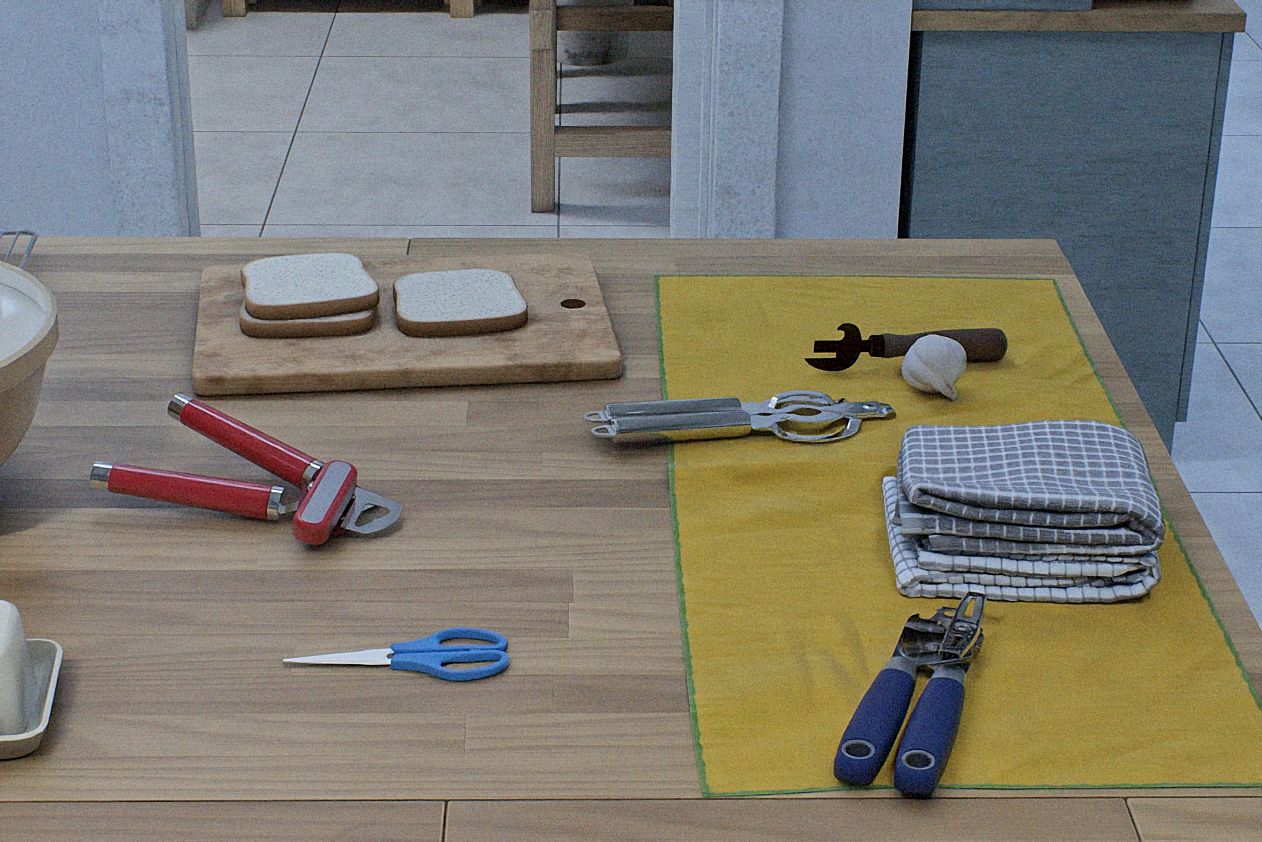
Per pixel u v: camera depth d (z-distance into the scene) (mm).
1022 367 1898
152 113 3455
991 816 1328
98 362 1886
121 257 2096
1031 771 1368
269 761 1370
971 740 1397
